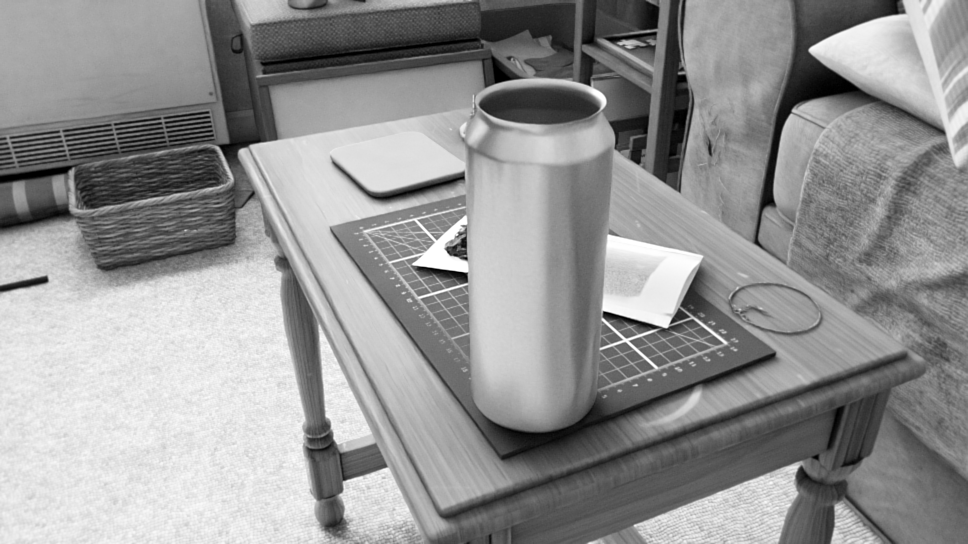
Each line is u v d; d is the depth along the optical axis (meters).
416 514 0.396
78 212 1.416
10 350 1.297
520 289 0.373
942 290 0.751
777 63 0.965
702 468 0.471
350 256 0.585
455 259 0.575
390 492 1.038
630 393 0.453
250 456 1.094
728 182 1.091
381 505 1.020
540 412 0.409
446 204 0.648
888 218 0.795
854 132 0.841
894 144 0.802
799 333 0.504
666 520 0.995
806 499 0.552
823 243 0.887
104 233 1.451
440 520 0.389
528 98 0.391
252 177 0.717
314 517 1.004
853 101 0.915
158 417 1.161
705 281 0.555
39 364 1.266
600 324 0.409
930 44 0.687
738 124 1.046
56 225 1.648
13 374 1.246
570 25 2.071
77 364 1.265
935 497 0.870
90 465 1.083
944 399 0.772
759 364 0.479
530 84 0.384
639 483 0.453
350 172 0.692
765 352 0.483
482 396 0.421
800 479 0.556
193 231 1.519
